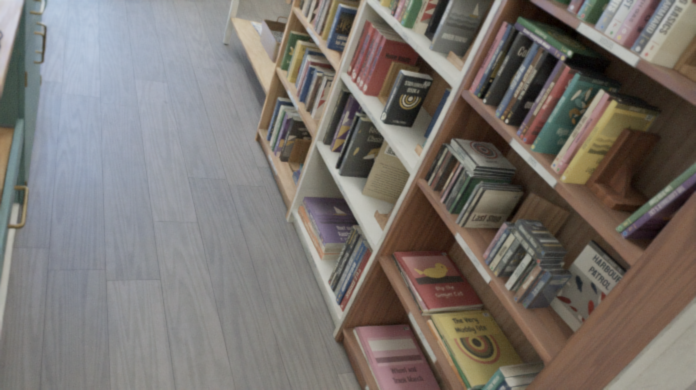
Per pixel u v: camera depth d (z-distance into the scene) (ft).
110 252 6.296
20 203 5.986
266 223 7.704
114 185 7.257
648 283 3.205
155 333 5.624
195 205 7.495
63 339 5.211
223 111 9.883
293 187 8.191
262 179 8.553
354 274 6.206
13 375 4.764
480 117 4.805
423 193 5.196
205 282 6.425
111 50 10.328
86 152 7.615
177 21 12.580
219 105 10.013
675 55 3.151
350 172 6.606
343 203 7.754
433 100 6.359
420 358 6.132
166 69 10.458
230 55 12.023
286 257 7.268
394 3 5.797
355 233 6.189
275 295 6.641
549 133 3.825
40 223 6.283
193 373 5.401
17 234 6.039
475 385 4.427
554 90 3.735
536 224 4.059
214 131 9.222
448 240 5.829
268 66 10.495
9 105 5.225
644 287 3.222
